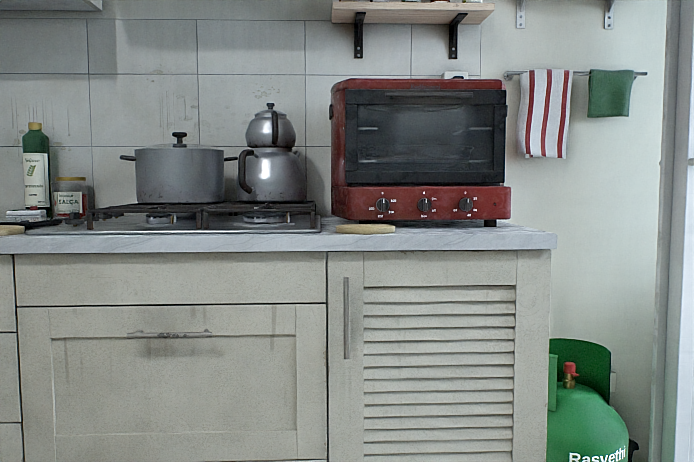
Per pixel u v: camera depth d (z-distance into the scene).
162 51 1.716
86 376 1.215
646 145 1.802
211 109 1.736
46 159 1.655
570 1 1.754
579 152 1.795
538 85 1.700
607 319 1.844
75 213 1.308
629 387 1.867
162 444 1.226
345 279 1.176
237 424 1.238
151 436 1.224
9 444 1.212
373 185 1.411
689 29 1.570
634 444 1.774
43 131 1.720
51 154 1.727
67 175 1.734
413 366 1.248
